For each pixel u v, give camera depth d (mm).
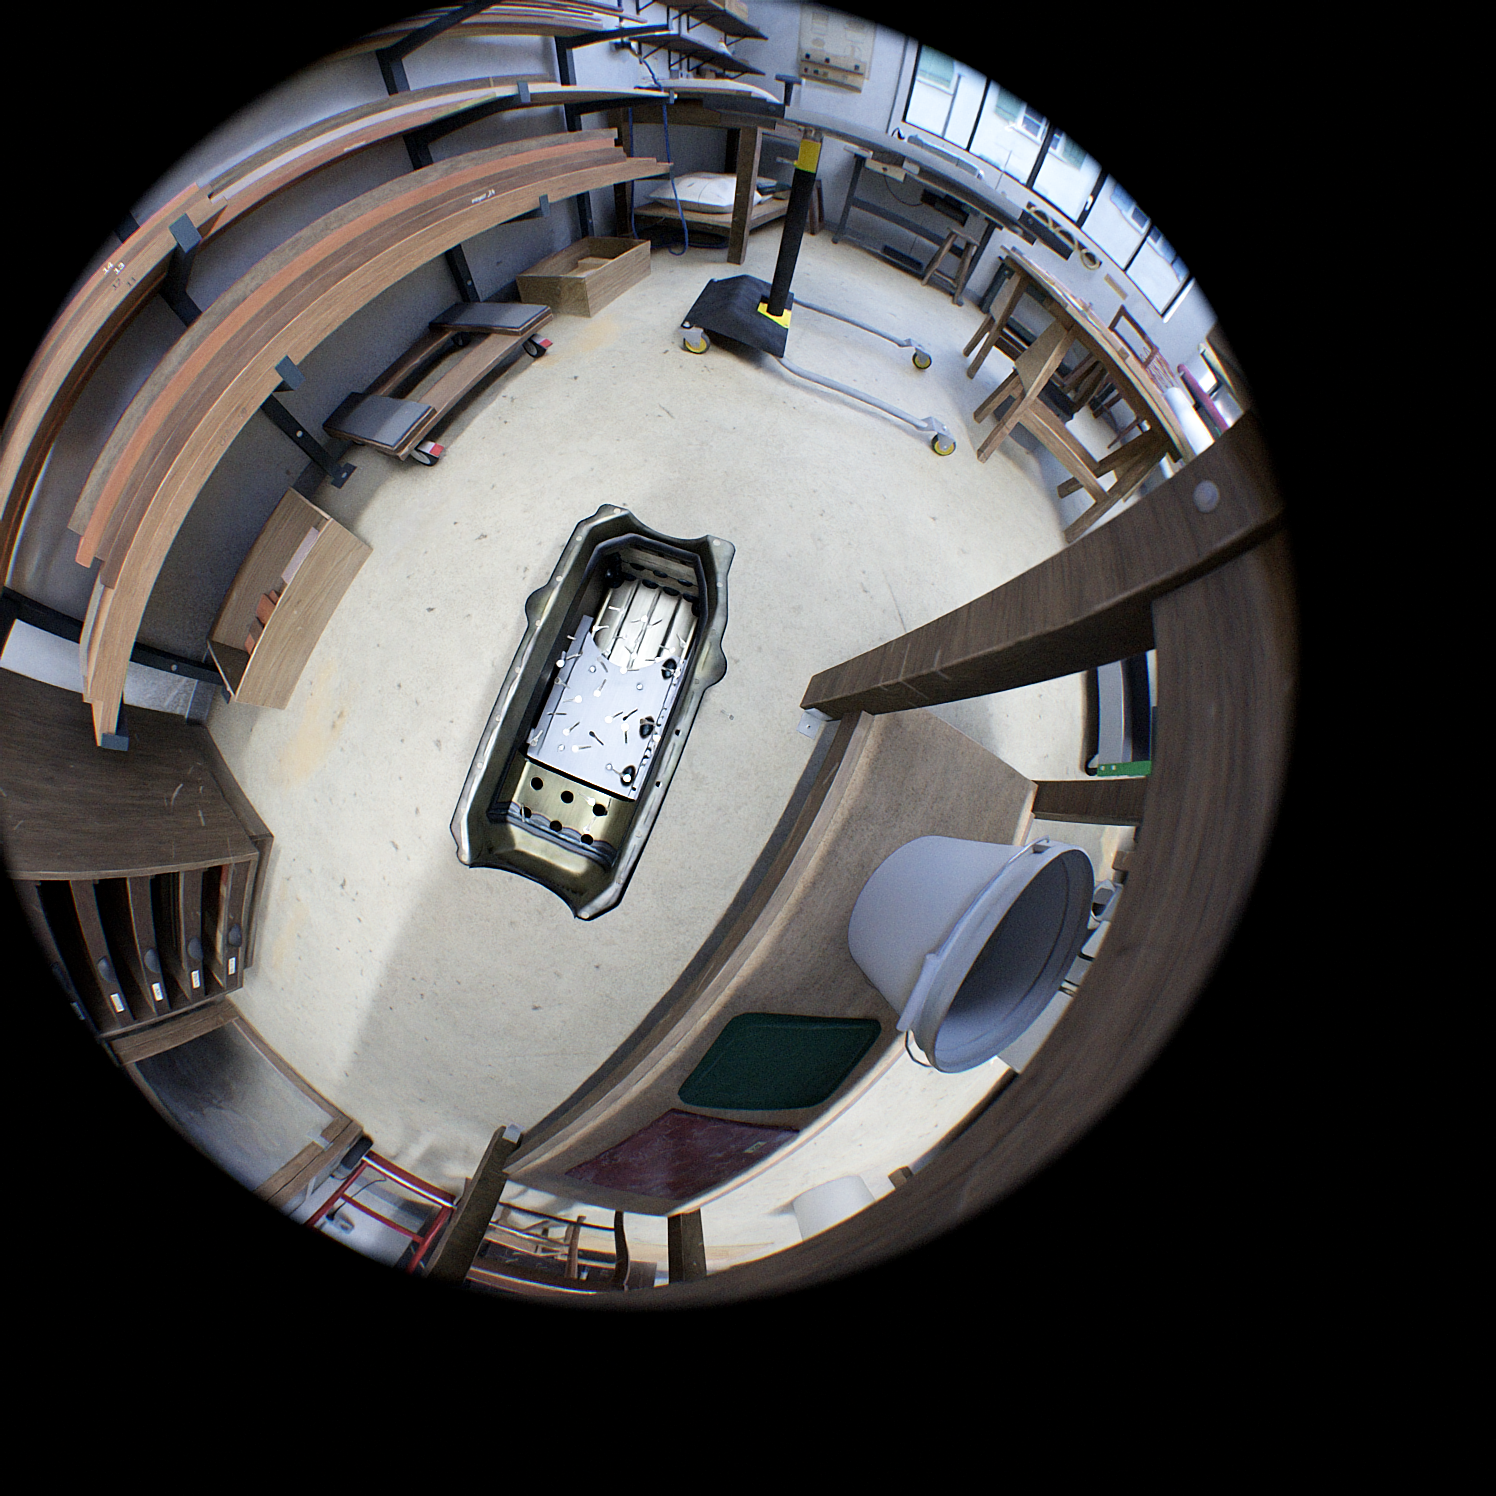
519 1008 508
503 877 583
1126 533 86
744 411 811
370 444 676
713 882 572
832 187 1015
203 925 397
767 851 581
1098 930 204
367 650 696
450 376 734
